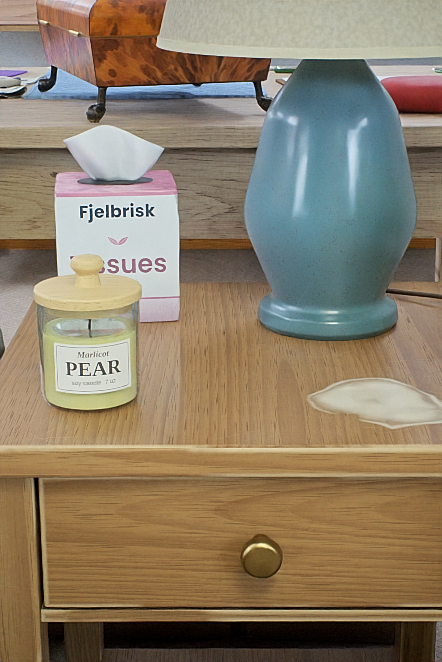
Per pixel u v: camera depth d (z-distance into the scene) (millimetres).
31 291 3590
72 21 1439
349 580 935
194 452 887
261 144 1118
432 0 970
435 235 1443
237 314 1205
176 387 1006
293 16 963
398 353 1088
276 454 887
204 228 1441
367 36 958
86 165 1189
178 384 1013
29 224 1441
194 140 1372
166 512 920
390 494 915
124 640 1781
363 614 947
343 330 1117
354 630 1727
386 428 919
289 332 1130
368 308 1134
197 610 947
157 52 1400
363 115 1073
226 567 932
